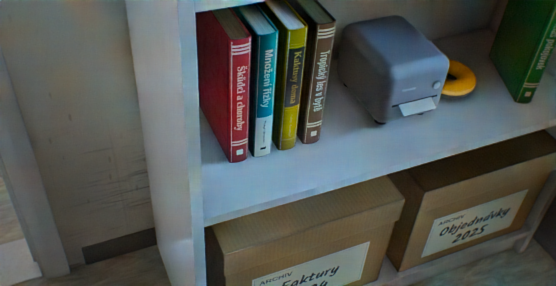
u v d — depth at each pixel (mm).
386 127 1022
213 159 938
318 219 989
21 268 1282
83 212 1199
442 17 1223
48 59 948
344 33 1034
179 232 963
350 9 1108
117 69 1012
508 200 1209
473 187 1106
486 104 1087
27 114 998
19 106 982
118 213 1242
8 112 965
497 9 1267
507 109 1079
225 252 927
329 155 960
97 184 1165
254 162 938
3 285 1248
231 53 794
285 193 891
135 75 1020
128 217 1262
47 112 1011
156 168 1047
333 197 1029
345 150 971
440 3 1194
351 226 1020
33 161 1048
